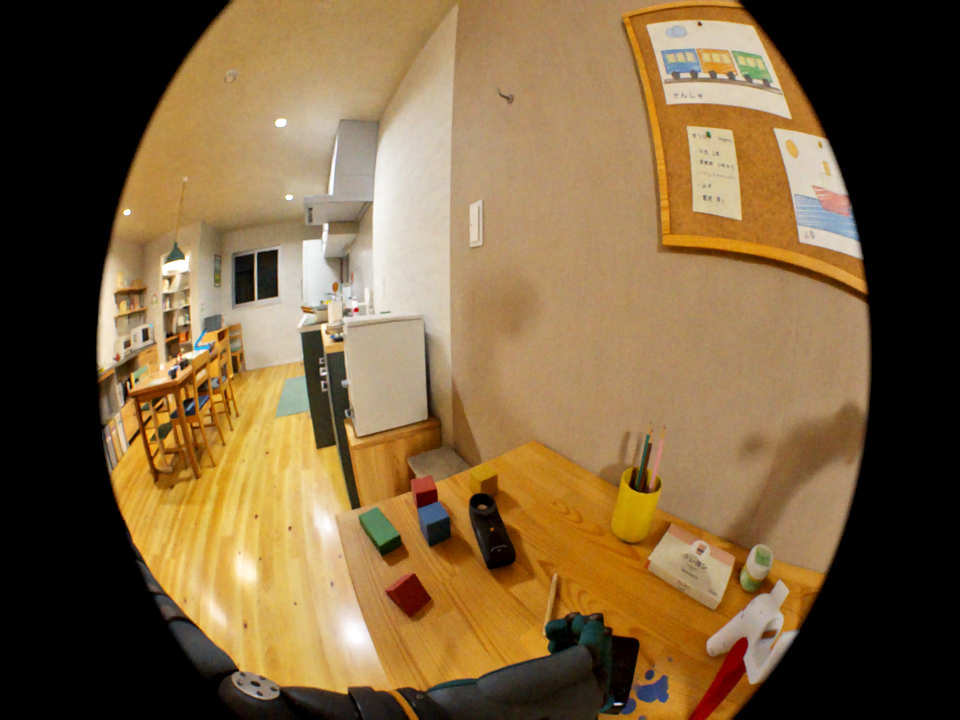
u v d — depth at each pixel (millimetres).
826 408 115
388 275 1649
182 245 1827
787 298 188
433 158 1009
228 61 363
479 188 772
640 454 444
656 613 219
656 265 388
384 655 199
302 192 2861
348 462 1201
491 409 841
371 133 1783
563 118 485
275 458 1689
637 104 338
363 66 1082
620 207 426
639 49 272
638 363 440
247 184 1954
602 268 481
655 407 416
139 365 1087
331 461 1805
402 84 1319
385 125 1634
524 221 637
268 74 723
